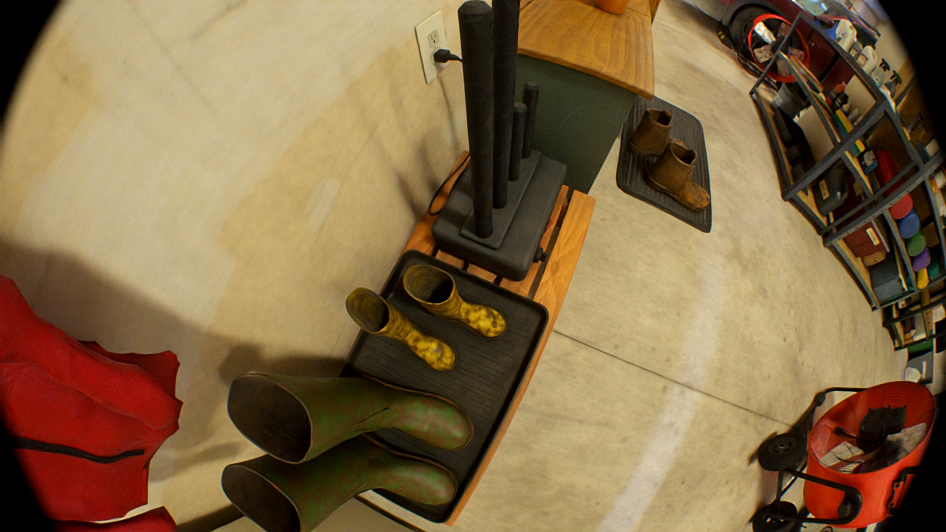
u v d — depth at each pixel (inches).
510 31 8.90
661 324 28.28
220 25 4.60
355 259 20.98
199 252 8.34
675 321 28.20
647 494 21.72
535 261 23.89
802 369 22.53
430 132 23.23
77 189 2.17
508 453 25.25
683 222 32.24
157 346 6.79
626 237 32.01
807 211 29.05
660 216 32.70
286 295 14.91
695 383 25.48
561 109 22.60
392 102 16.59
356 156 16.08
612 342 28.19
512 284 25.76
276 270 13.46
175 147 5.64
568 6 21.86
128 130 3.47
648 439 24.14
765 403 22.53
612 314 29.18
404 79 16.36
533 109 19.12
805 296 26.31
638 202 33.52
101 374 2.19
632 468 23.21
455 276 26.04
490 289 25.31
